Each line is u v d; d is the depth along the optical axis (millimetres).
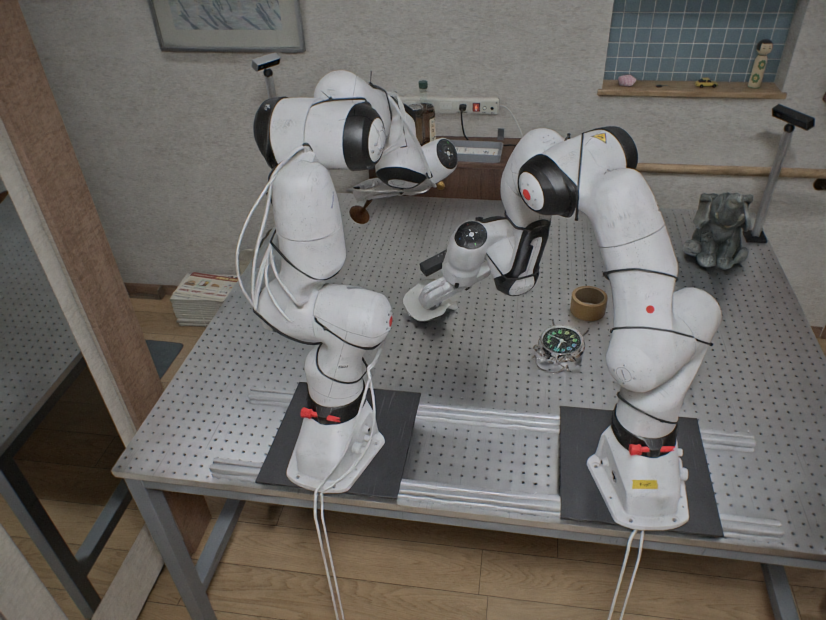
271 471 1345
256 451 1436
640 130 2391
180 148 2721
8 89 1212
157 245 3049
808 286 2673
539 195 1082
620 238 1042
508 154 2357
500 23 2241
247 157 2699
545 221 1299
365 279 1952
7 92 1210
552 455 1401
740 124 2325
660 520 1214
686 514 1223
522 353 1665
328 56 2397
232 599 1954
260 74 2477
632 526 1211
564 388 1560
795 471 1347
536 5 2190
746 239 2046
